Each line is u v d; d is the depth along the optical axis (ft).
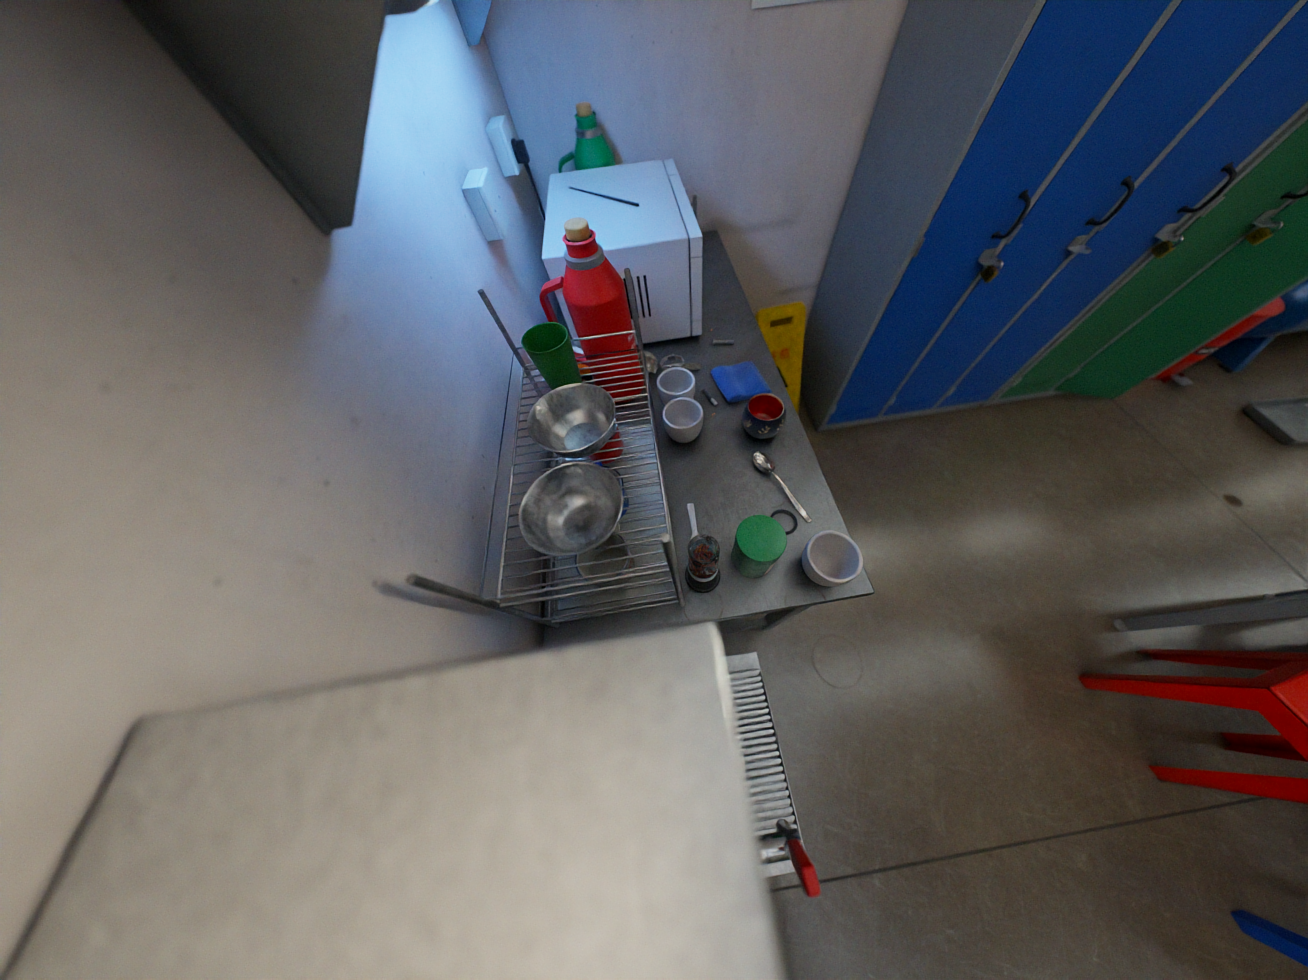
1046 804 3.514
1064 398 6.060
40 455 0.495
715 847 0.421
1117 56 2.338
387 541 1.071
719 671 0.515
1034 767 3.659
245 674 0.684
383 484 1.090
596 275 2.005
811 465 2.451
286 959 0.395
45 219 0.530
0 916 0.419
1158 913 3.123
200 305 0.704
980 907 3.197
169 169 0.687
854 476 5.511
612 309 2.153
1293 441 5.283
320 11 0.719
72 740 0.485
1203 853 3.289
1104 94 2.506
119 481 0.564
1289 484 5.059
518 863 0.423
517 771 0.468
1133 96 2.541
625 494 2.101
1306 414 5.626
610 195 2.839
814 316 5.364
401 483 1.164
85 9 0.605
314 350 0.932
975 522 5.025
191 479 0.650
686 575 2.067
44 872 0.450
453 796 0.459
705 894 0.402
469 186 1.944
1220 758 3.616
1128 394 6.029
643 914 0.397
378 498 1.063
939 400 5.599
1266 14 2.265
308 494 0.858
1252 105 2.698
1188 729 3.746
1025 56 2.273
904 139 3.174
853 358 4.525
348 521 0.953
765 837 1.285
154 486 0.602
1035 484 5.273
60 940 0.412
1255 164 3.094
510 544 1.854
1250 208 3.461
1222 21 2.264
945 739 3.814
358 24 0.739
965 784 3.622
